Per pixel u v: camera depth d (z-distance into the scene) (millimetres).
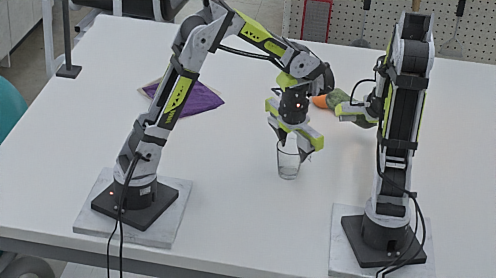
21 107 2214
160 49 2314
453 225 1665
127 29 2422
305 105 1680
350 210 1662
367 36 2763
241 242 1582
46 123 1930
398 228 1503
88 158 1810
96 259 1599
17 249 1627
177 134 1918
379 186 1505
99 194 1640
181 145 1877
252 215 1659
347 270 1500
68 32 2091
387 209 1502
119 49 2301
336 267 1505
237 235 1600
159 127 1541
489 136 1985
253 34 1519
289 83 1631
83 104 2018
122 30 2414
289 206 1692
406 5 2679
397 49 1409
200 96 2059
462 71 2292
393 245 1547
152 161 1572
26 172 1750
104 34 2383
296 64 1597
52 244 1588
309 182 1773
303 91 1635
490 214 1705
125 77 2155
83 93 2067
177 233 1596
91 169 1773
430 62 1388
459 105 2116
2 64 4057
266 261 1536
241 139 1913
